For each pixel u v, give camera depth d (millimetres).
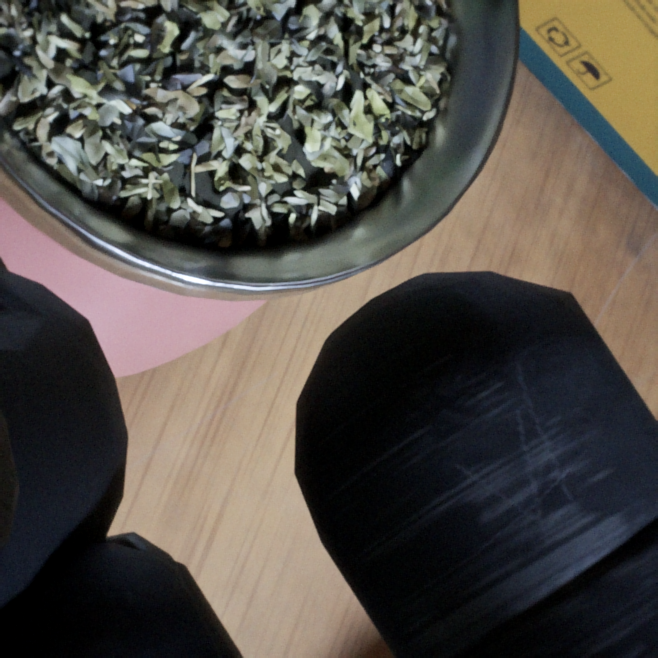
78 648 77
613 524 69
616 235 361
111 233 188
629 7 324
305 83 204
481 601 70
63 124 193
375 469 71
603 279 357
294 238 205
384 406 71
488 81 216
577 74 348
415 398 71
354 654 315
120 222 193
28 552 77
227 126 199
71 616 78
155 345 233
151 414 305
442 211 207
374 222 207
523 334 72
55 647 77
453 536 70
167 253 192
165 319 224
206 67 199
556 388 71
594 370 72
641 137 350
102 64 192
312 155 204
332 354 75
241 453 312
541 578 69
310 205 205
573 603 69
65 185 192
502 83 216
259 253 200
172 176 198
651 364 359
